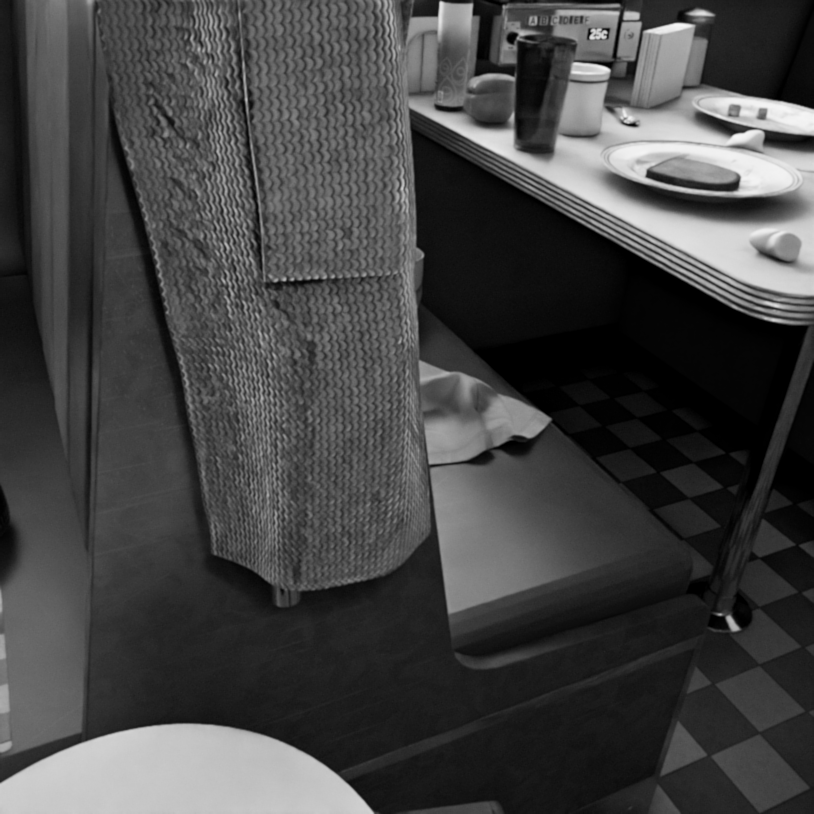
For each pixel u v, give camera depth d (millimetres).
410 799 869
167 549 574
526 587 866
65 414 868
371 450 384
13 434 1060
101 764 520
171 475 545
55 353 931
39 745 686
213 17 316
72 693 730
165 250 369
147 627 601
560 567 894
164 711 651
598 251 2061
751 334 1802
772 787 1198
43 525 915
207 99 335
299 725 730
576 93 1285
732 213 1023
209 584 606
